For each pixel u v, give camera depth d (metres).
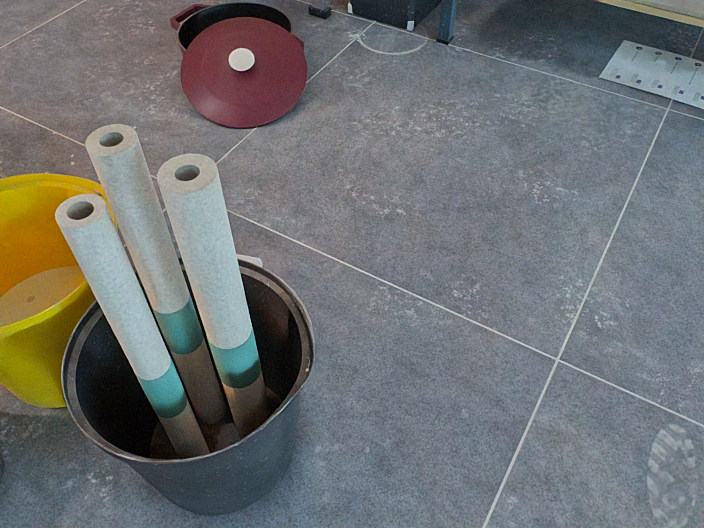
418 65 1.605
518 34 1.702
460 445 0.935
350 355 1.039
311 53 1.646
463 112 1.473
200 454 0.844
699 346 1.046
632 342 1.052
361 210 1.262
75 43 1.686
